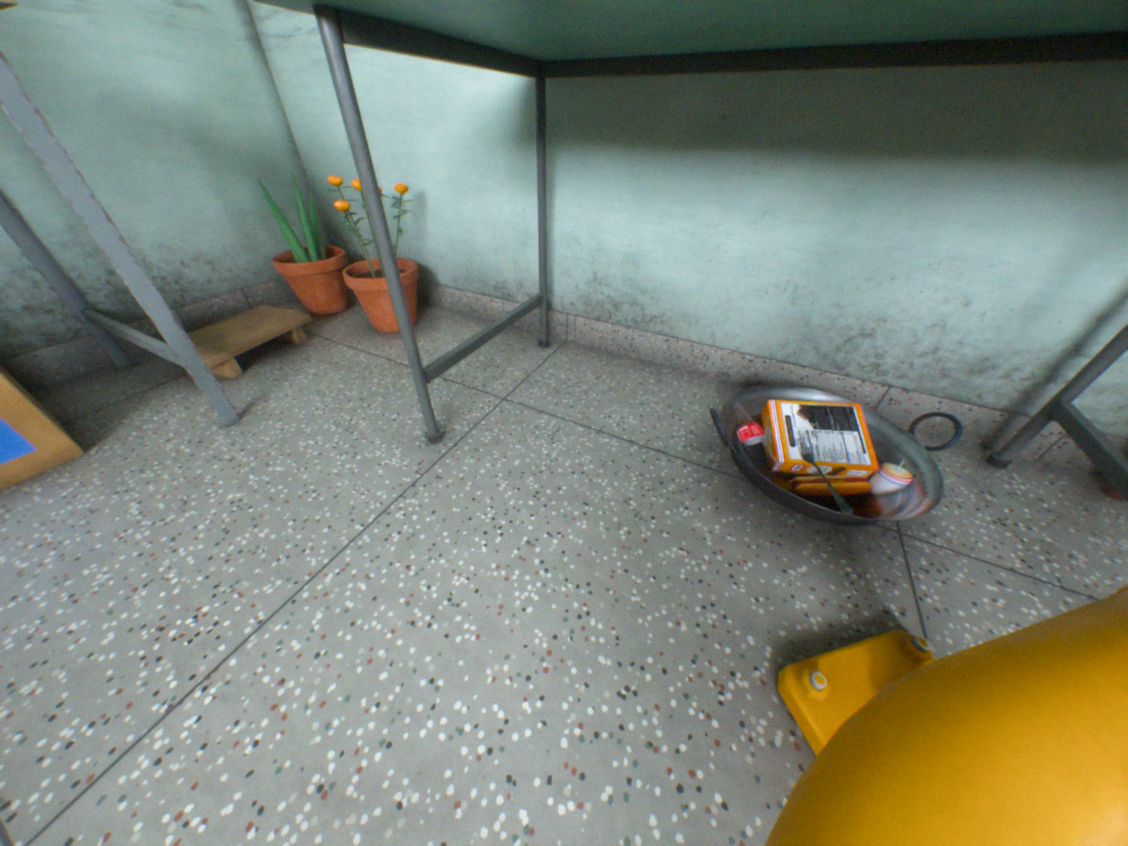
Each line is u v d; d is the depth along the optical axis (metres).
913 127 0.694
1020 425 0.851
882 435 0.802
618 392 1.063
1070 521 0.733
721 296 1.008
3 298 0.950
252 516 0.717
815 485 0.746
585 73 0.811
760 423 0.898
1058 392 0.743
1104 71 0.576
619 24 0.514
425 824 0.407
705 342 1.095
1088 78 0.585
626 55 0.749
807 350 0.981
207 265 1.288
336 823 0.407
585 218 1.064
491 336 0.969
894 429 0.789
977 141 0.668
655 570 0.641
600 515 0.730
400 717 0.479
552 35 0.586
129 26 1.003
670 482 0.799
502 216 1.180
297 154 1.430
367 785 0.430
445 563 0.646
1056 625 0.226
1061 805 0.154
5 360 0.974
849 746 0.182
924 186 0.727
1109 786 0.160
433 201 1.270
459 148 1.126
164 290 1.210
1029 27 0.494
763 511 0.742
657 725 0.476
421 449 0.869
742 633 0.564
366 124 1.230
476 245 1.285
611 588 0.616
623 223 1.024
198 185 1.211
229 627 0.561
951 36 0.550
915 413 0.936
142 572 0.627
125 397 1.013
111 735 0.462
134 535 0.681
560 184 1.045
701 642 0.553
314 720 0.476
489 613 0.582
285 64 1.249
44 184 0.956
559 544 0.678
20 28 0.868
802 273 0.896
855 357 0.939
